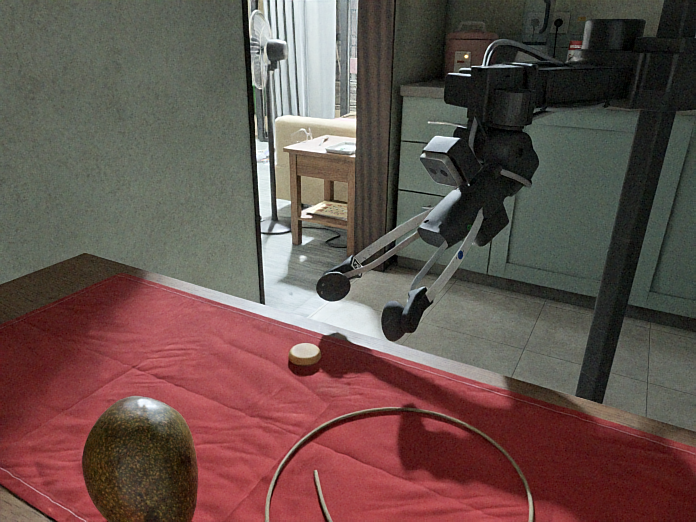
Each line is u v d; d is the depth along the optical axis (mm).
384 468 408
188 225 1329
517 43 751
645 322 2112
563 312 2180
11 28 877
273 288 2354
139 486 326
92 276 721
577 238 2106
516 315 2153
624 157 1927
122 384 500
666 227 1940
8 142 909
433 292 525
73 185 1032
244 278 1579
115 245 1147
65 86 978
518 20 2440
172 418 357
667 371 1805
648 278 2023
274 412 466
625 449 429
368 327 2052
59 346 559
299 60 4855
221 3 1275
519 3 2414
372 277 2472
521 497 384
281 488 389
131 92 1105
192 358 542
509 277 2294
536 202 2135
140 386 498
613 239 870
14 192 935
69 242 1049
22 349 553
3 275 948
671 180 1873
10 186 927
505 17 2461
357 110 2292
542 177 2090
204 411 466
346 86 4812
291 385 502
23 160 938
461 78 637
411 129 2275
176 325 602
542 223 2152
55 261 1031
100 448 333
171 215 1272
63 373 516
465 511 372
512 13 2442
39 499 377
